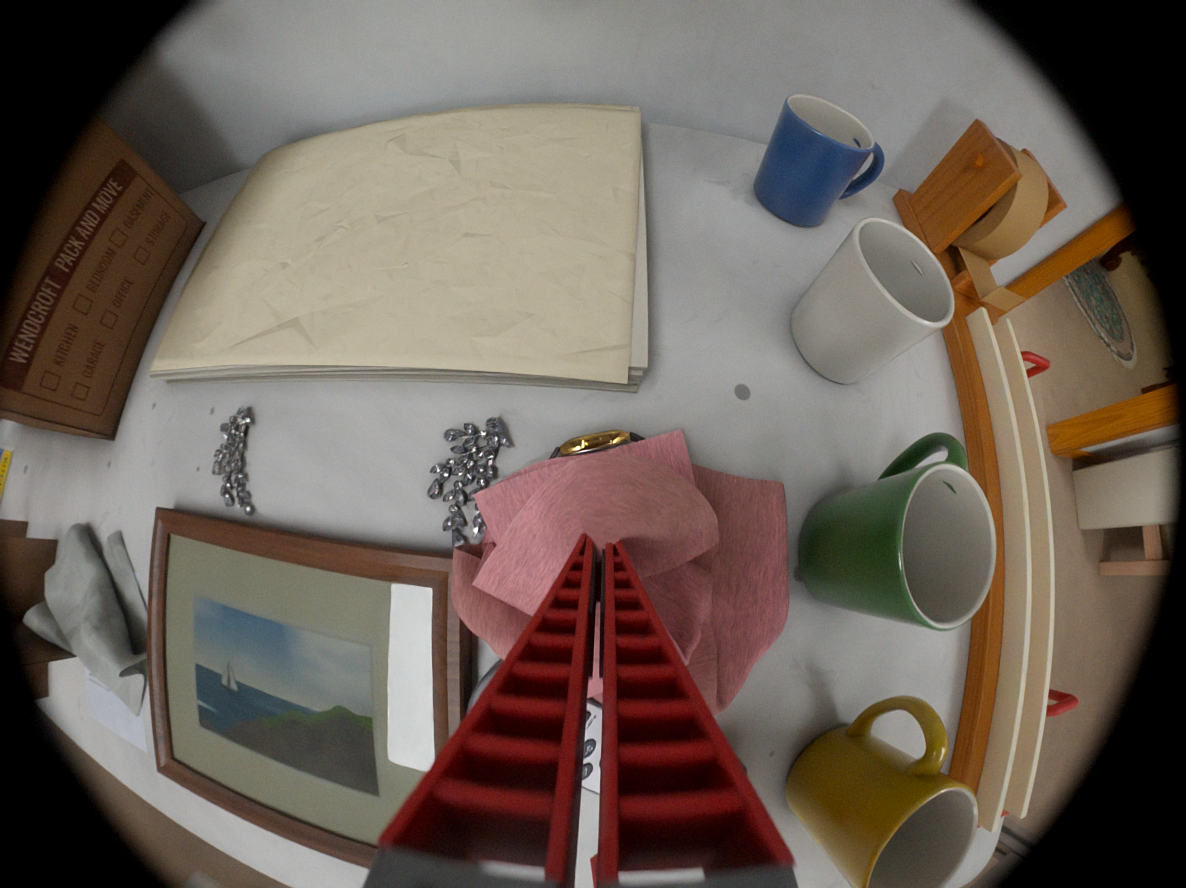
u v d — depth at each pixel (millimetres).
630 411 238
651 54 245
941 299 164
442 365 215
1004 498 200
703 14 198
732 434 235
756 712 195
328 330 223
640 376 219
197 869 607
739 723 194
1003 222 181
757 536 214
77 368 186
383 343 219
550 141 263
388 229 242
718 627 200
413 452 233
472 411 238
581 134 266
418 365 215
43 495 221
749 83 256
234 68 204
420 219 243
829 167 207
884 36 167
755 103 276
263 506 224
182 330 230
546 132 267
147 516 220
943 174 219
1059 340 1135
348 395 242
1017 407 214
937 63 167
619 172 253
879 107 233
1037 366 222
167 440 236
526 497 199
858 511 163
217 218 302
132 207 201
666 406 239
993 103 173
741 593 205
